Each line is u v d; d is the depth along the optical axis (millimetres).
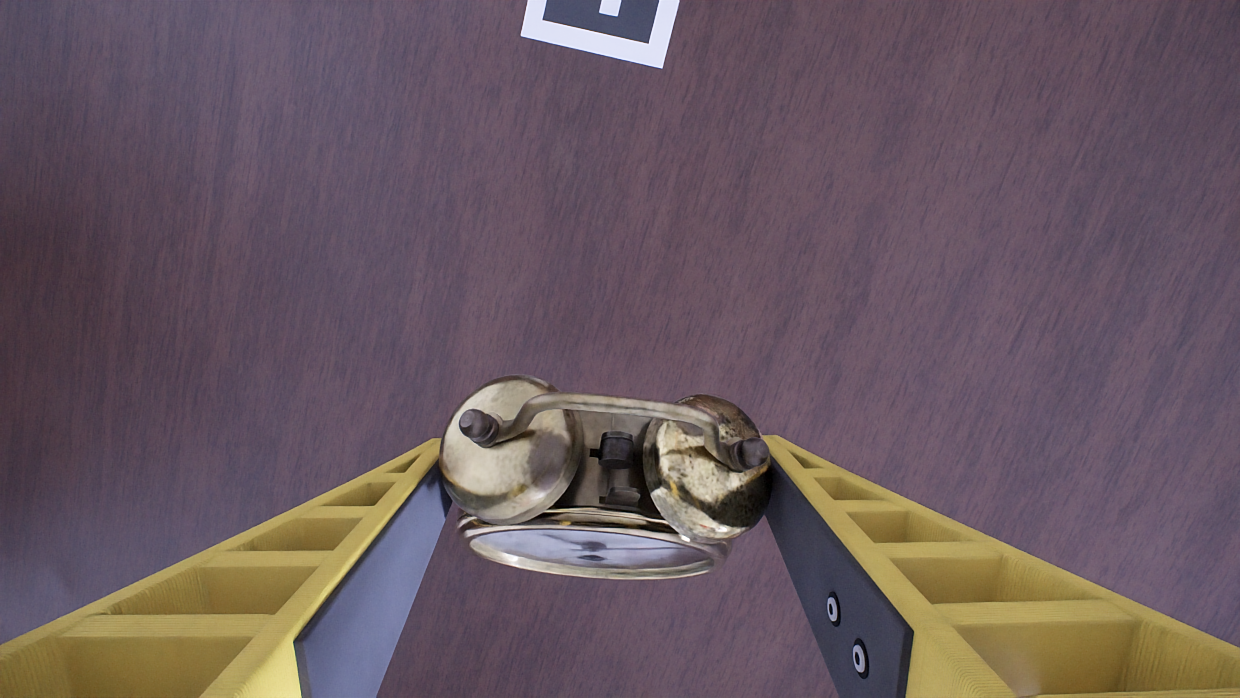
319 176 425
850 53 352
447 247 416
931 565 80
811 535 95
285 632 63
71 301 481
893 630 68
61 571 529
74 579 527
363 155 417
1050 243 348
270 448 468
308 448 461
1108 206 340
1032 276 352
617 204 390
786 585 408
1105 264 344
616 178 388
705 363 395
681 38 367
